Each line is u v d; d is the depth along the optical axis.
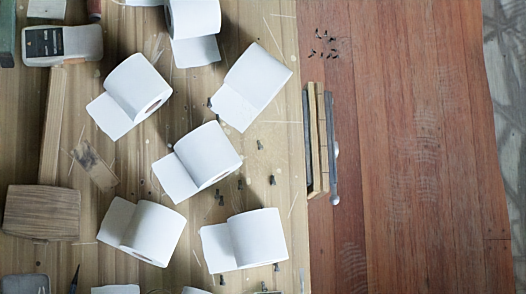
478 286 2.139
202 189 1.376
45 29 1.402
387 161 2.208
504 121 2.228
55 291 1.343
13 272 1.349
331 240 2.165
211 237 1.359
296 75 1.417
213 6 1.351
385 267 2.150
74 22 1.436
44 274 1.340
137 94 1.321
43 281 1.342
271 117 1.401
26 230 1.302
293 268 1.350
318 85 1.414
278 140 1.393
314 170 1.383
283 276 1.347
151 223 1.276
